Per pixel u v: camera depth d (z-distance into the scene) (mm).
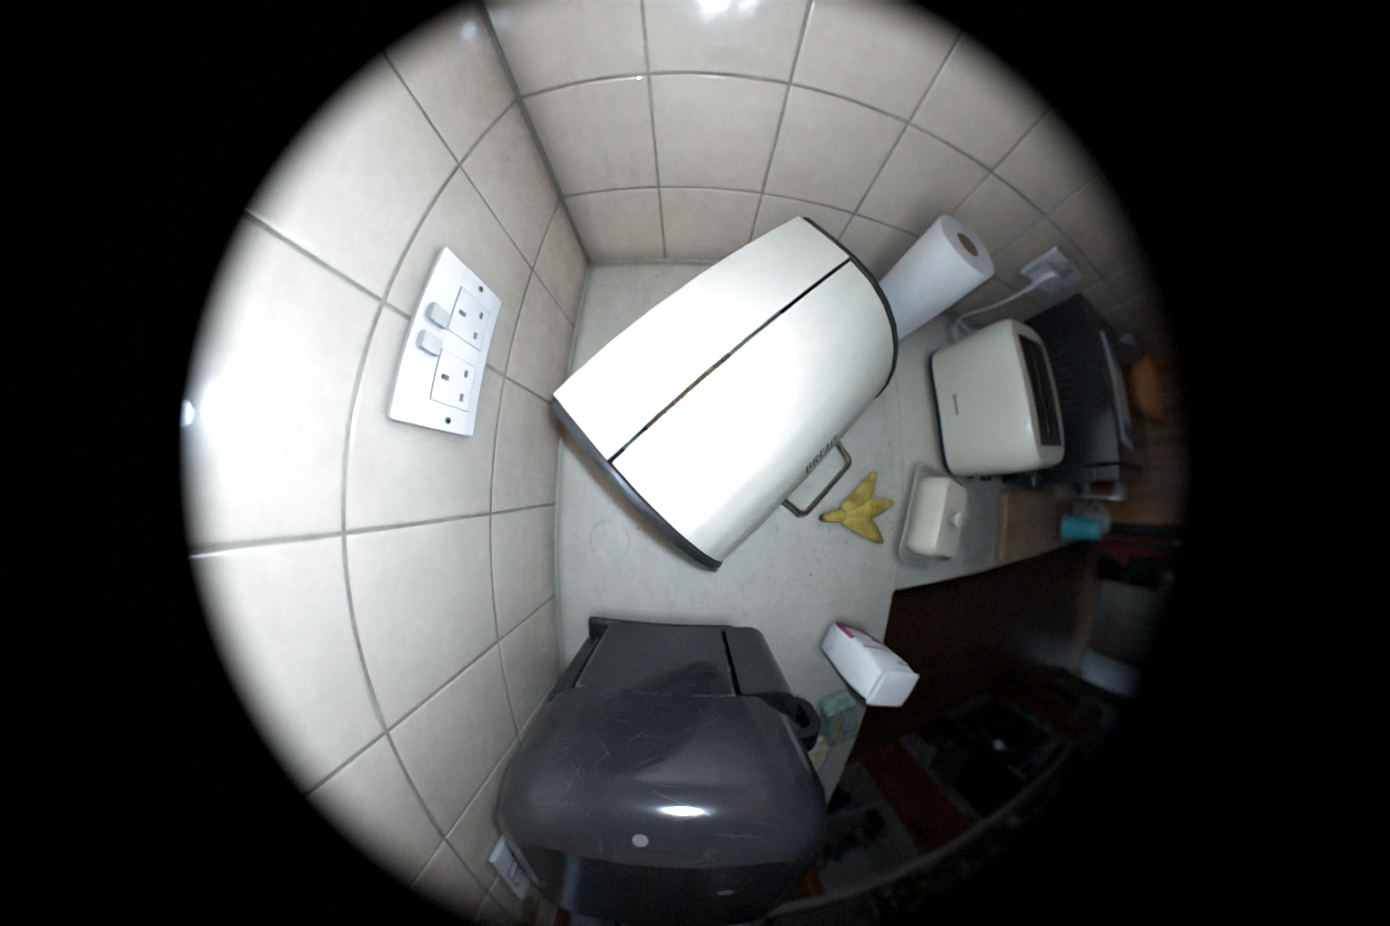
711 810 97
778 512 393
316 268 51
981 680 1160
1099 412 165
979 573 1248
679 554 388
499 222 186
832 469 399
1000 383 258
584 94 139
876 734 1151
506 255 211
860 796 851
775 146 203
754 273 231
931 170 166
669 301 227
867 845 573
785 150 205
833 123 156
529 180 202
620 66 114
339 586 78
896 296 314
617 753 136
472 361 190
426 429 156
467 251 159
